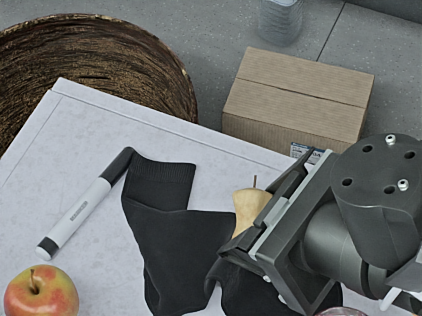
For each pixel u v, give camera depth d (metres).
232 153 0.849
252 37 2.063
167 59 1.758
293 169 0.667
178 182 0.820
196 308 0.754
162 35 2.073
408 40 2.047
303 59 1.826
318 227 0.614
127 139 0.858
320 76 1.800
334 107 1.755
